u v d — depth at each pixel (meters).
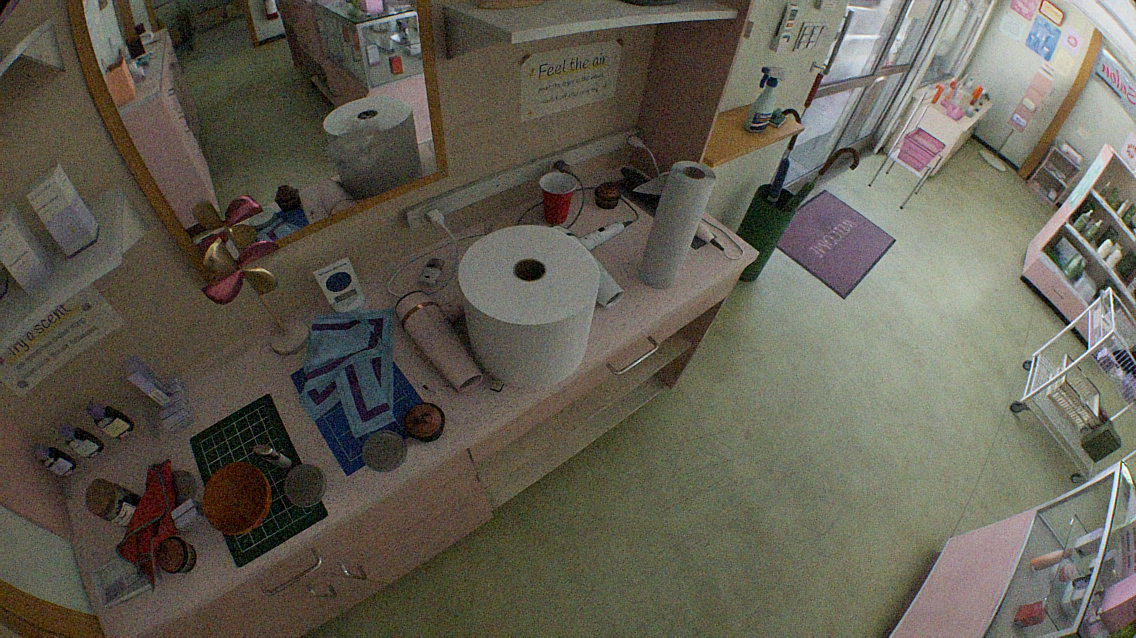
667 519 1.454
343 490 0.638
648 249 0.879
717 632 1.229
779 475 1.570
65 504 0.505
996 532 1.085
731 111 1.349
